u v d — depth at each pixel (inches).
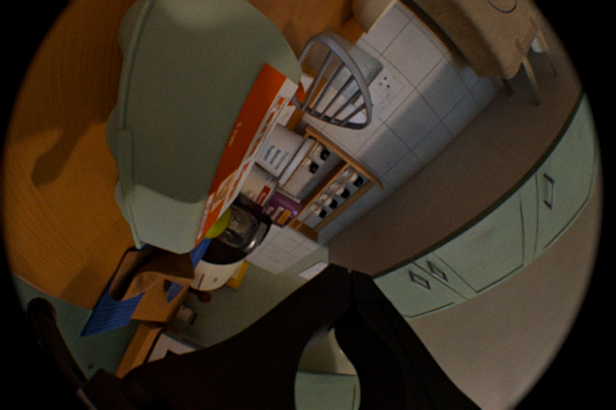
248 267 46.41
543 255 17.00
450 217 13.73
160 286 9.87
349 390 24.10
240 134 2.43
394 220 21.11
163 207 2.41
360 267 21.72
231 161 2.86
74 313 5.87
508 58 5.21
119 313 4.35
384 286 19.92
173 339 15.26
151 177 2.02
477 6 3.91
